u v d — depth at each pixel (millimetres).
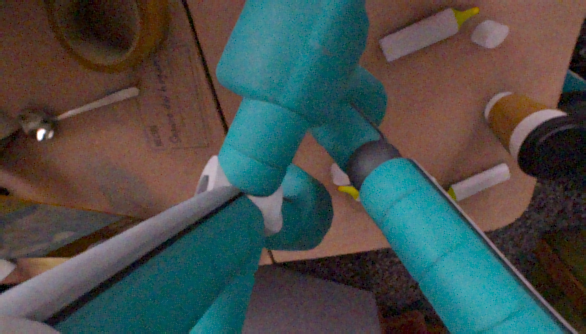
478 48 306
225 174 53
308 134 372
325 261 1611
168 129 372
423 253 51
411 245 53
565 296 1304
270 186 55
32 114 358
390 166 61
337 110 75
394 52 300
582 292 1150
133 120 367
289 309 1055
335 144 72
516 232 1470
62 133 379
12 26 304
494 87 329
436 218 52
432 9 288
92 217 341
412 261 53
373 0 287
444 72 323
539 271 1465
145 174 412
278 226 61
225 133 376
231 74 51
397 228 55
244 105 52
